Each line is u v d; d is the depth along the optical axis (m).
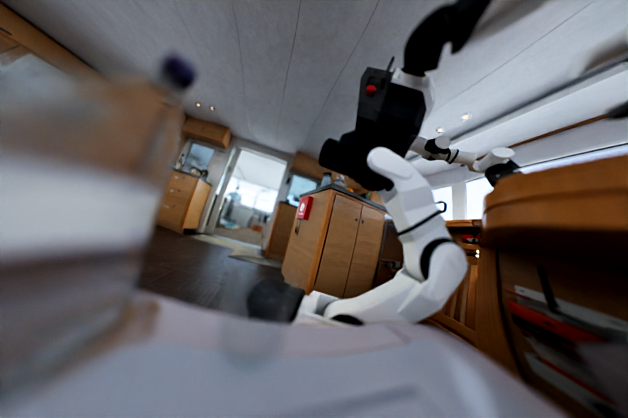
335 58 1.024
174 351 0.104
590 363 0.203
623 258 0.290
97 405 0.080
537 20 0.648
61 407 0.081
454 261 0.288
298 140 2.420
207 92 1.654
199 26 0.925
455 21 0.267
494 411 0.133
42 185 0.071
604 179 0.193
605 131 0.835
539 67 0.746
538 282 0.424
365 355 0.163
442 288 0.280
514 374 0.424
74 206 0.076
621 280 0.373
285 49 1.027
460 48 0.288
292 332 0.191
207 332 0.139
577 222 0.194
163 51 1.153
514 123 0.895
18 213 0.070
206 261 1.260
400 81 0.403
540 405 0.163
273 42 0.976
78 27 1.230
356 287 1.061
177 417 0.077
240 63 1.211
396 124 0.418
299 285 1.012
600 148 0.827
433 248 0.335
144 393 0.083
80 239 0.079
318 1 0.694
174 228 1.868
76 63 1.483
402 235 0.438
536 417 0.149
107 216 0.085
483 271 0.519
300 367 0.129
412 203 0.381
